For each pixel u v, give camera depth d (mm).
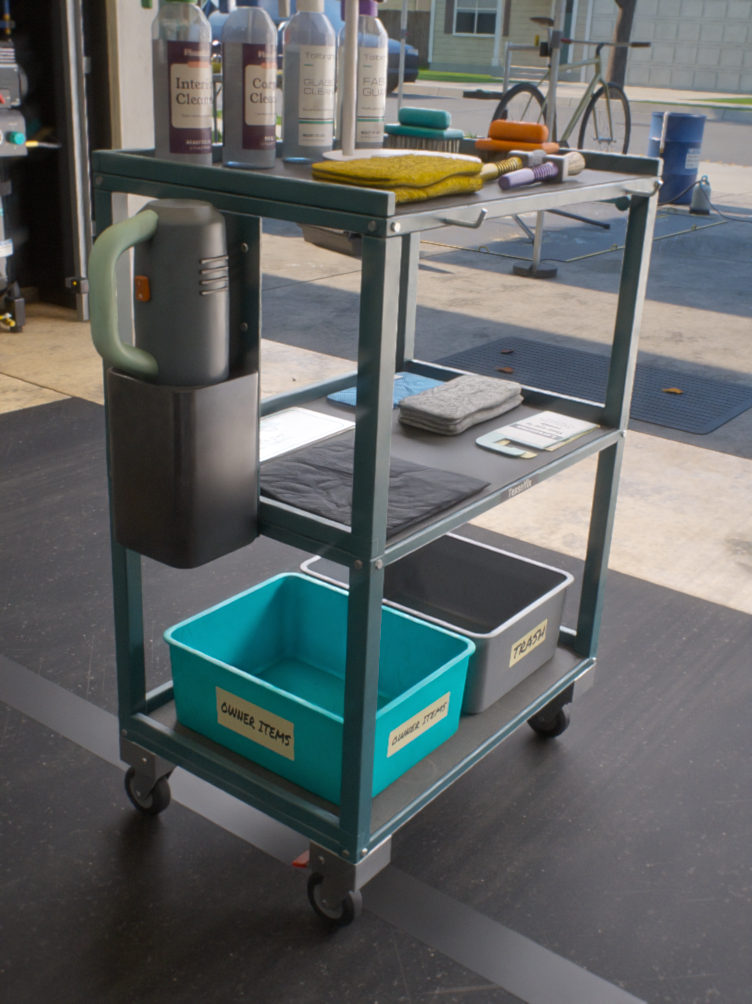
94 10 3811
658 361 4005
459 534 2513
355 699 1220
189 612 2120
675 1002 1307
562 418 1595
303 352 3891
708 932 1413
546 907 1441
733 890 1486
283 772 1397
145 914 1396
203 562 1161
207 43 1200
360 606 1178
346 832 1289
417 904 1434
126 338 1305
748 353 4173
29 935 1355
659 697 1920
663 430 3281
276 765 1401
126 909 1403
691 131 7912
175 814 1576
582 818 1610
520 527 2576
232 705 1416
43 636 2012
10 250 3832
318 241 5837
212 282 1085
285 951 1351
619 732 1817
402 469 1372
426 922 1406
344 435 1499
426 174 1106
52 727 1755
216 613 1533
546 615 1638
